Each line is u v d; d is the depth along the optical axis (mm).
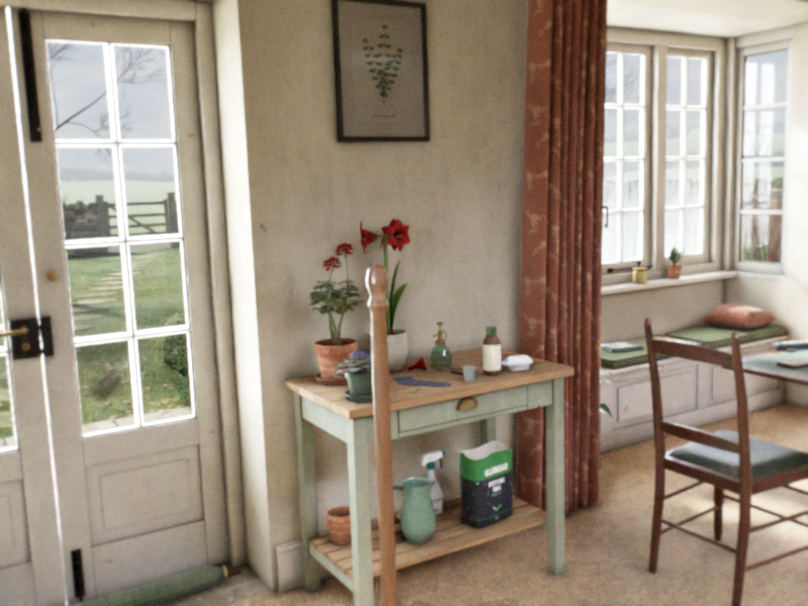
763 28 4856
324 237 2872
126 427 2894
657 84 4871
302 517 2876
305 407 2769
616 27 4648
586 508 3553
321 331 2905
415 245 3073
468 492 2899
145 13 2725
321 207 2854
